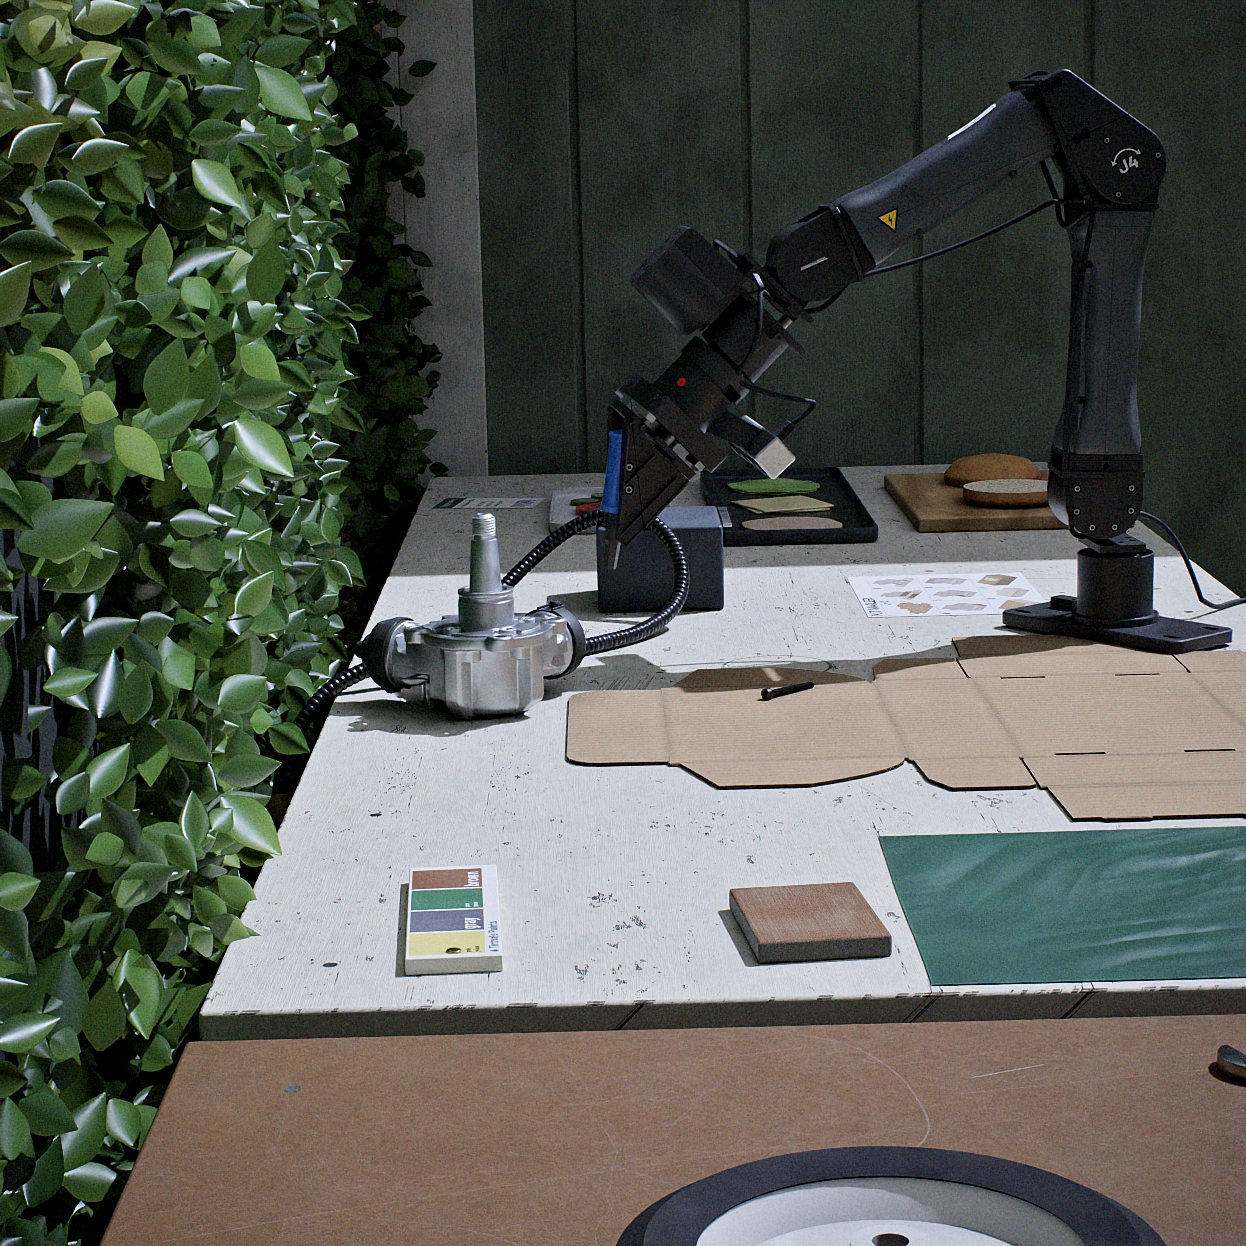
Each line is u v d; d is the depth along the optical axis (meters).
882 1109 1.188
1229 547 3.309
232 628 1.459
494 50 3.190
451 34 3.167
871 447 3.282
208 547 1.496
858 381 3.267
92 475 1.301
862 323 3.254
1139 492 2.157
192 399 1.293
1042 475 3.023
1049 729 1.875
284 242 2.213
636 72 3.196
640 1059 1.257
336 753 1.869
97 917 1.316
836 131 3.211
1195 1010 1.343
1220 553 3.311
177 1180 1.128
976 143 2.093
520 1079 1.235
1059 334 3.259
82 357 1.181
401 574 2.579
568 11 3.188
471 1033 1.342
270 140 2.125
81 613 1.352
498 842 1.633
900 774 1.773
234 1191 1.115
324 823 1.687
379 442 3.024
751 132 3.210
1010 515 2.745
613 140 3.211
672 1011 1.341
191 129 1.388
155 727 1.417
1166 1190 1.093
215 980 1.388
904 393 3.270
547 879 1.553
